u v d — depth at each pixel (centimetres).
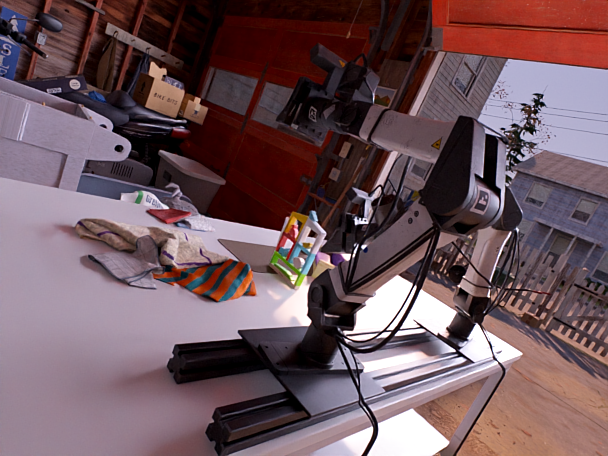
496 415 247.6
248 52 400.1
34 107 110.7
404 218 52.1
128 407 45.4
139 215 110.5
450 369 90.9
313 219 104.8
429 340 110.3
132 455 39.8
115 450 39.6
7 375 42.6
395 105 257.9
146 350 56.3
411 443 142.6
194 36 468.7
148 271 77.6
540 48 198.4
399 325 44.5
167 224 113.2
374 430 53.5
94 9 382.8
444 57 257.8
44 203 90.8
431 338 110.7
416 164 985.7
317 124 75.9
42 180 119.8
